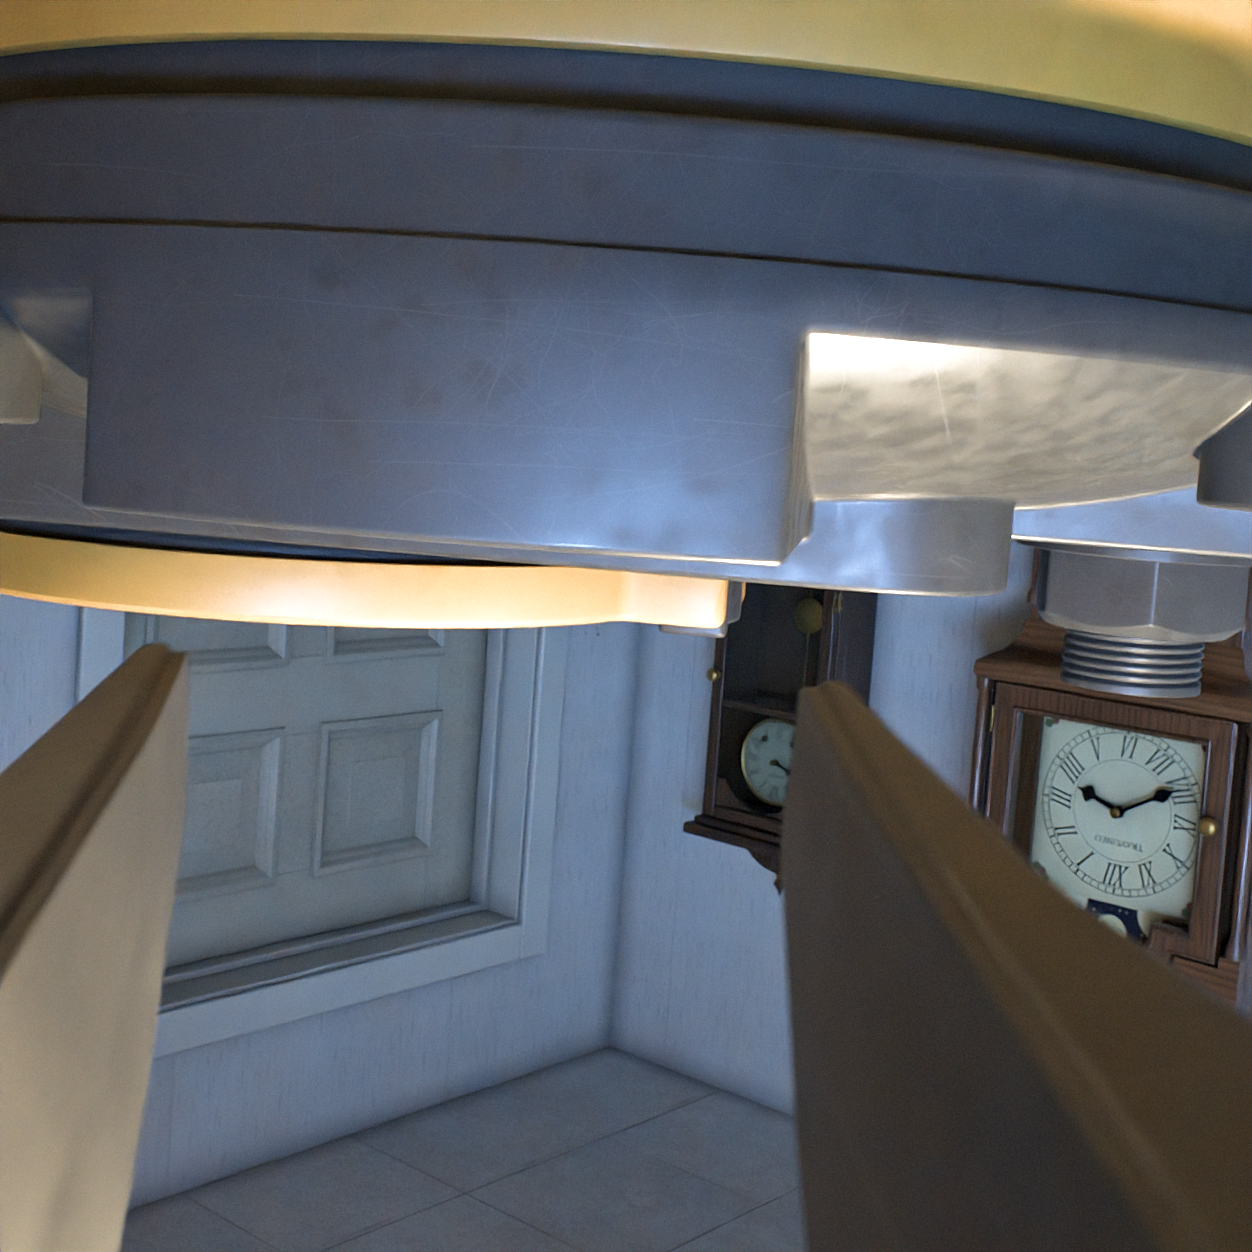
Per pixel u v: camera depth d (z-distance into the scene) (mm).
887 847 88
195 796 2517
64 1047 79
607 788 3047
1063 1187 66
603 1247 2362
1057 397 753
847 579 892
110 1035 88
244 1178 2492
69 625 2214
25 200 766
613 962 3108
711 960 2971
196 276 715
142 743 90
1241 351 777
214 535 945
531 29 698
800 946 104
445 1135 2686
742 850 2926
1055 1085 67
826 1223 95
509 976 2905
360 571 965
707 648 2973
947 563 896
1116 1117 64
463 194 692
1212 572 1063
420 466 694
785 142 691
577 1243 2368
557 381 687
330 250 696
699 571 904
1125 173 739
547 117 687
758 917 2905
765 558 697
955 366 719
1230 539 996
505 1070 2921
